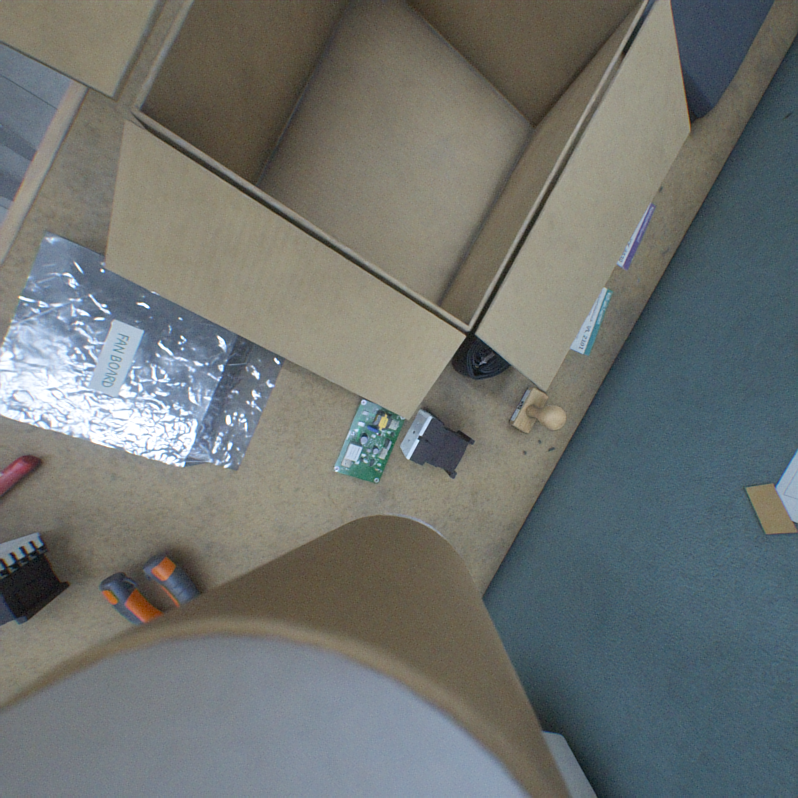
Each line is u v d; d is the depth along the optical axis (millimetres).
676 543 286
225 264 197
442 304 361
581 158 227
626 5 236
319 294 210
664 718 241
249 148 265
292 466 360
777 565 227
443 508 421
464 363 348
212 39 183
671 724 236
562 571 373
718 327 345
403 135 327
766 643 214
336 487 377
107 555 326
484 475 428
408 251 348
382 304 215
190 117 195
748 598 231
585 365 440
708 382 327
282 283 205
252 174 288
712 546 263
